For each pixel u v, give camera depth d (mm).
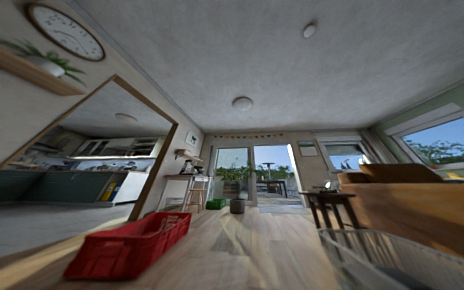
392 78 1653
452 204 507
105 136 3843
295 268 643
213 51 1334
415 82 1714
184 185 2428
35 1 812
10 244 861
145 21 1090
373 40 1219
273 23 1096
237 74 1613
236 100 2063
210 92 1937
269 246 865
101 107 2352
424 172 938
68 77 943
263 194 4972
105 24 1113
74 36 974
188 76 1650
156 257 699
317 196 906
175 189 2147
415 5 978
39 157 2931
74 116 2684
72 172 2622
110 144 3331
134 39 1228
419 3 967
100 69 1149
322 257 741
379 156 2596
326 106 2261
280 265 666
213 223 1347
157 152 3226
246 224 1324
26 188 2456
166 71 1578
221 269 630
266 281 555
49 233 1050
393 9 1002
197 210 1976
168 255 747
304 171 2643
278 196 4253
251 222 1393
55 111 872
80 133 3622
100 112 2521
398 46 1270
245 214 1750
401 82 1716
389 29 1131
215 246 858
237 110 2410
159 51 1338
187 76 1650
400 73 1578
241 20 1078
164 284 535
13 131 715
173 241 868
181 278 569
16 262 671
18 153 724
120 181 2648
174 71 1577
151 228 1096
